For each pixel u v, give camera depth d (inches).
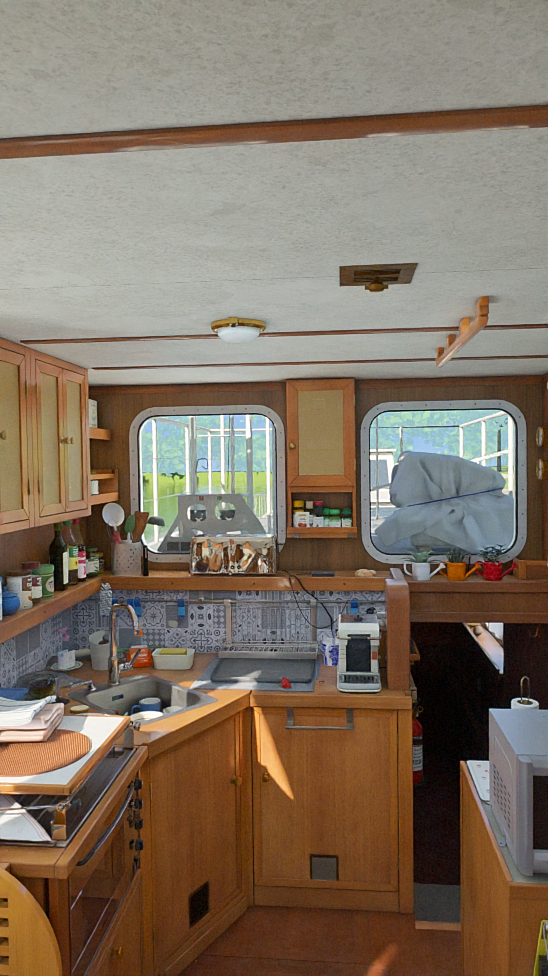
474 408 125.02
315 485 123.71
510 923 58.74
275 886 101.56
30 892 59.11
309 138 31.57
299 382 123.31
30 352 87.64
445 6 22.88
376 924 97.31
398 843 99.90
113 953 71.44
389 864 99.79
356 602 117.80
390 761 99.07
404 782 98.91
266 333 79.70
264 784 101.13
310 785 100.48
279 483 128.81
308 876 101.00
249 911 100.51
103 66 26.06
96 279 55.94
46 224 43.04
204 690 101.89
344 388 122.64
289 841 101.08
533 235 46.43
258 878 101.57
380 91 28.09
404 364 107.67
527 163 35.11
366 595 119.14
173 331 78.32
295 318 72.15
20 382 84.84
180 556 131.13
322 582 118.24
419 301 65.21
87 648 124.31
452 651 224.68
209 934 93.47
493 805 69.94
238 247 48.14
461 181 37.27
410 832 99.09
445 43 24.91
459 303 66.27
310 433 123.73
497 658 168.05
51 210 40.69
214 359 99.82
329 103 28.97
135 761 77.84
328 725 99.90
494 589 115.81
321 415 123.47
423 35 24.43
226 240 46.60
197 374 116.33
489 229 45.10
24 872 58.26
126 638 123.54
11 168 34.87
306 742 100.30
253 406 128.75
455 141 32.58
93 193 38.23
